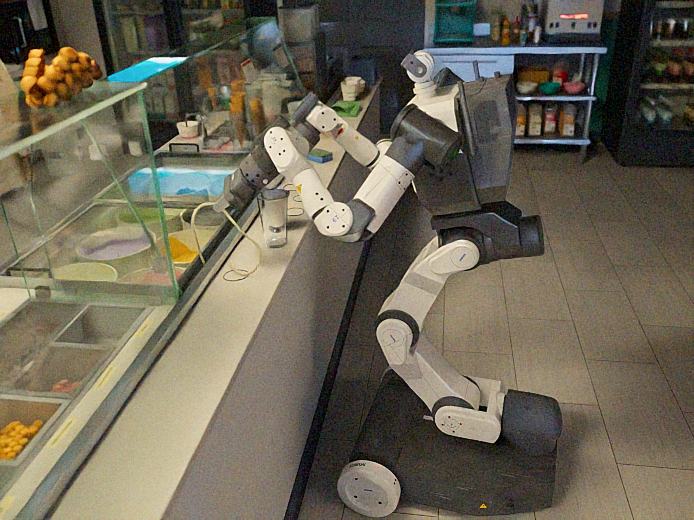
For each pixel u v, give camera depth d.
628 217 4.033
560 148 5.345
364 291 3.288
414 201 4.376
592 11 4.596
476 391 2.050
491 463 1.974
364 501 2.006
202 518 1.212
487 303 3.147
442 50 4.669
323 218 1.441
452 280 3.366
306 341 2.108
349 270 3.037
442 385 1.981
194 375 1.294
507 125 1.512
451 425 1.978
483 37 5.072
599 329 2.916
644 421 2.365
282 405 1.813
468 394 2.008
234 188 1.571
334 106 3.233
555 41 4.591
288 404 1.887
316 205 1.479
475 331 2.929
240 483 1.445
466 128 1.508
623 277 3.343
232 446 1.375
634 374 2.615
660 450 2.231
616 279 3.326
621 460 2.195
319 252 2.266
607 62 5.165
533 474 1.929
